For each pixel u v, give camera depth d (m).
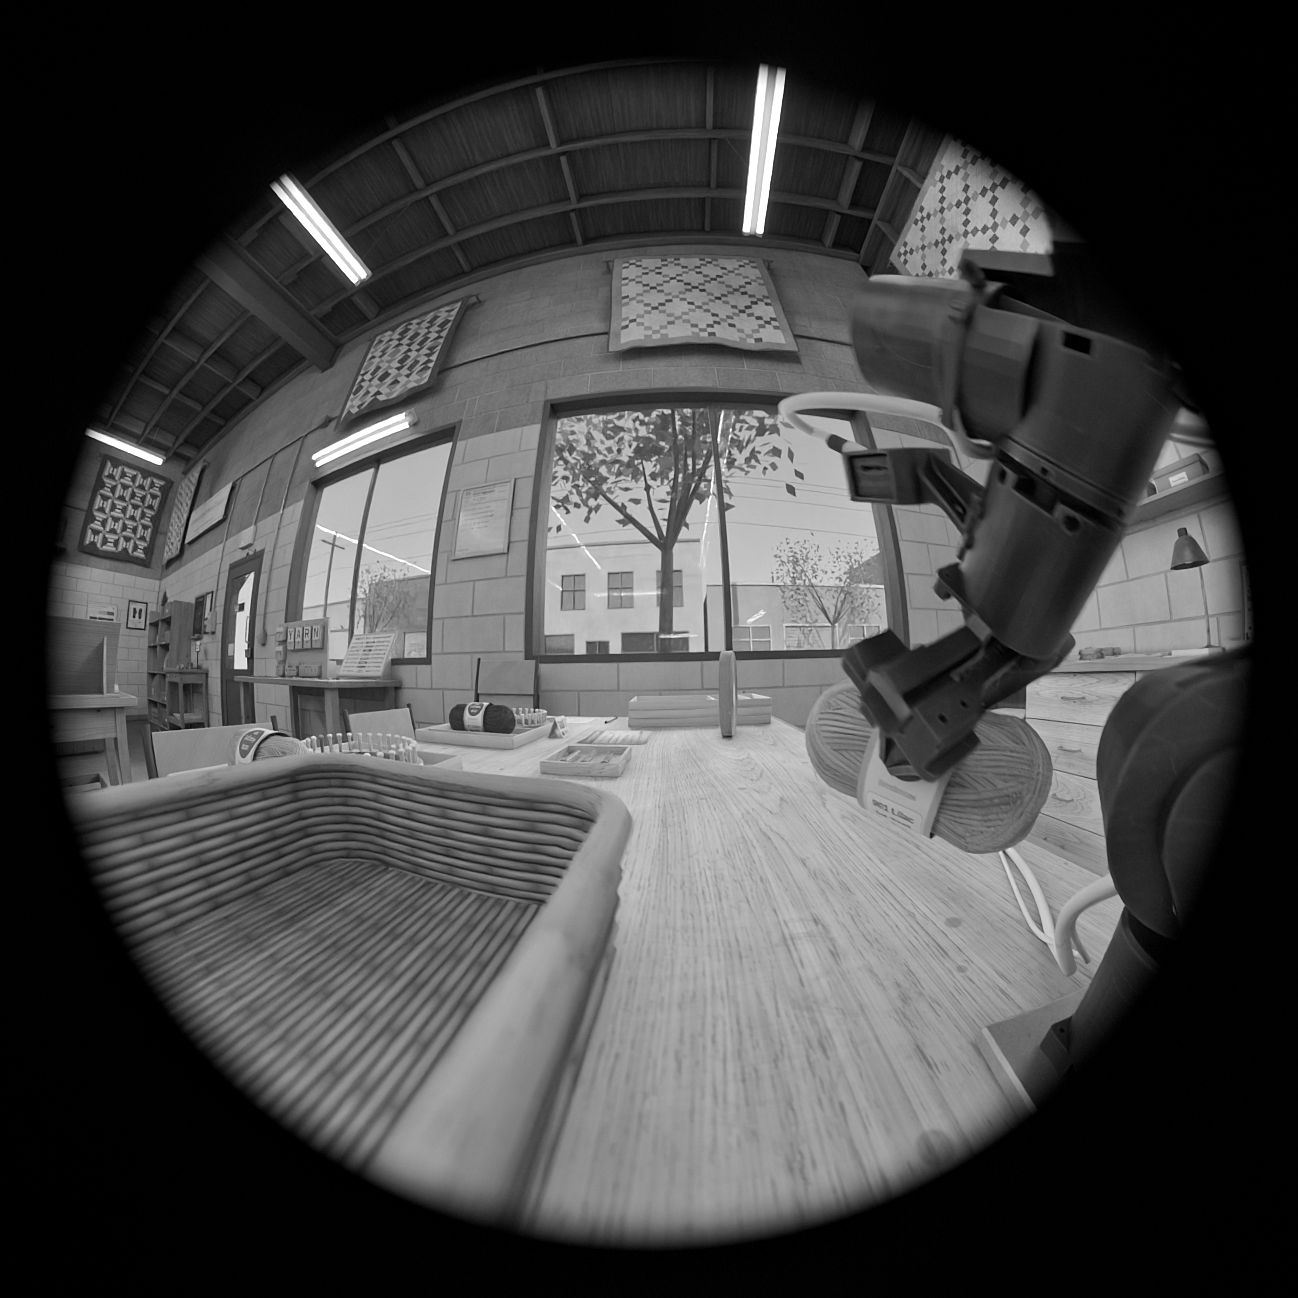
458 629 2.088
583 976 0.086
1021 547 0.077
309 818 0.187
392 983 0.101
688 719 1.115
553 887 0.204
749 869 0.259
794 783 0.482
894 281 0.072
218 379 1.914
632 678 2.000
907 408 0.092
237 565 2.386
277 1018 0.051
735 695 0.974
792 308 2.051
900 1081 0.051
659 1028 0.105
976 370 0.061
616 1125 0.054
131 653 2.196
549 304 2.209
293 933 0.103
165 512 2.587
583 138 1.020
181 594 2.564
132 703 0.514
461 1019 0.092
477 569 2.097
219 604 2.399
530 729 0.913
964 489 0.111
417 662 2.102
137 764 1.157
